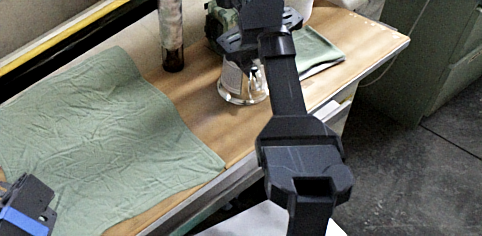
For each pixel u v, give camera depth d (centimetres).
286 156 64.3
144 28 118.6
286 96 68.8
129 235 87.2
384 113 189.9
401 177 171.6
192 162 94.1
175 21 100.7
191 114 102.0
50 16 142.3
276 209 102.4
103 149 101.5
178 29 102.5
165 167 94.8
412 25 160.8
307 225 62.5
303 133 65.2
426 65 163.9
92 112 109.0
